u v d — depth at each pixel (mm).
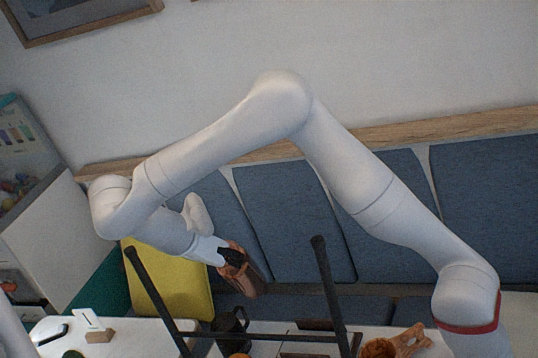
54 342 1843
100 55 1906
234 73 1759
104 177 997
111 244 2412
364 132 1662
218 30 1692
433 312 992
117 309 2410
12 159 2344
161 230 1058
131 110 1999
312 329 1464
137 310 2216
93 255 2329
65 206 2237
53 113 2148
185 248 1120
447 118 1562
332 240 1890
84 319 1740
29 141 2240
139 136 2057
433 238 970
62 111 2124
